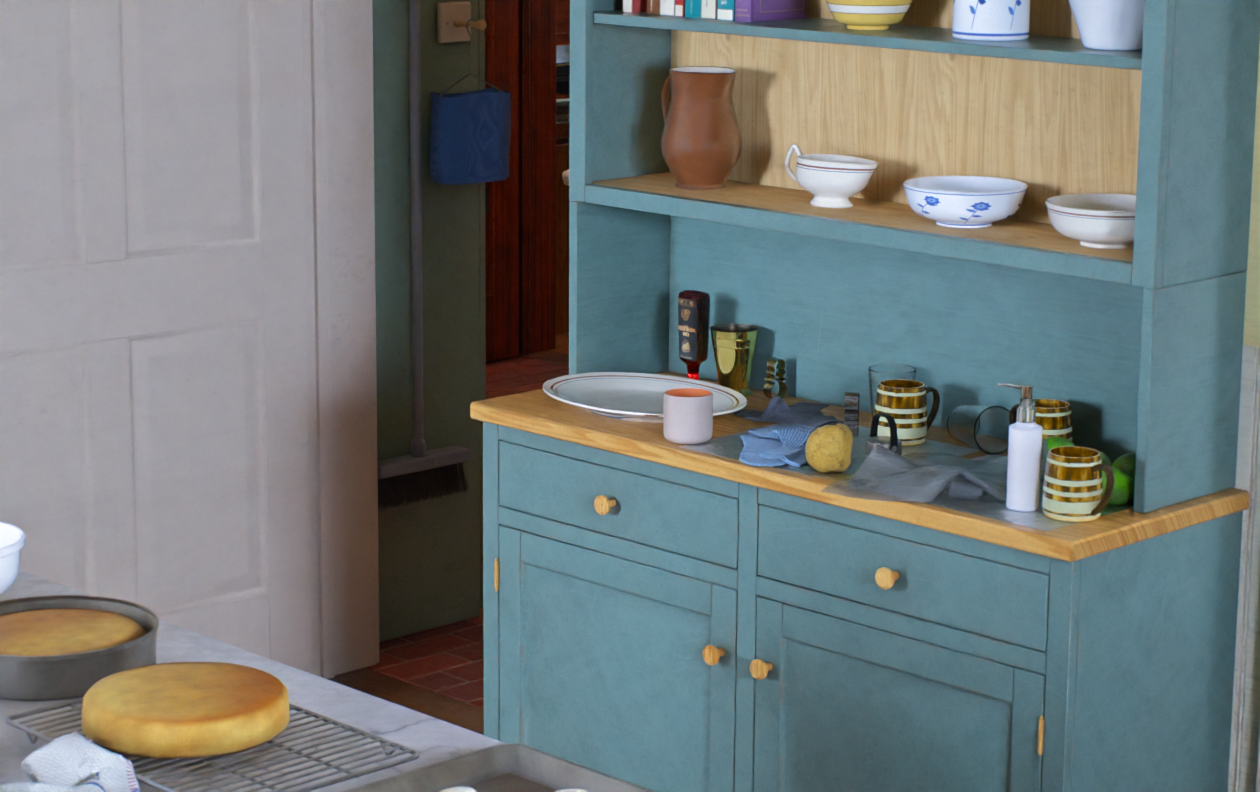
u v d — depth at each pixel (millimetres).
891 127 4652
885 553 4225
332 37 5884
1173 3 3965
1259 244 4208
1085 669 4035
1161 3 3962
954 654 4155
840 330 4796
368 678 6137
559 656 4794
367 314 6065
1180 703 4226
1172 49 3981
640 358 5055
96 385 5585
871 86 4671
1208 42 4041
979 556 4094
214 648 3308
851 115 4711
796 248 4842
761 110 4857
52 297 5488
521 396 4888
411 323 6323
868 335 4752
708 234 4990
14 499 5509
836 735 4352
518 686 4882
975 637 4121
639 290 5027
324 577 6076
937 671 4184
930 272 4635
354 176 5982
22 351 5466
